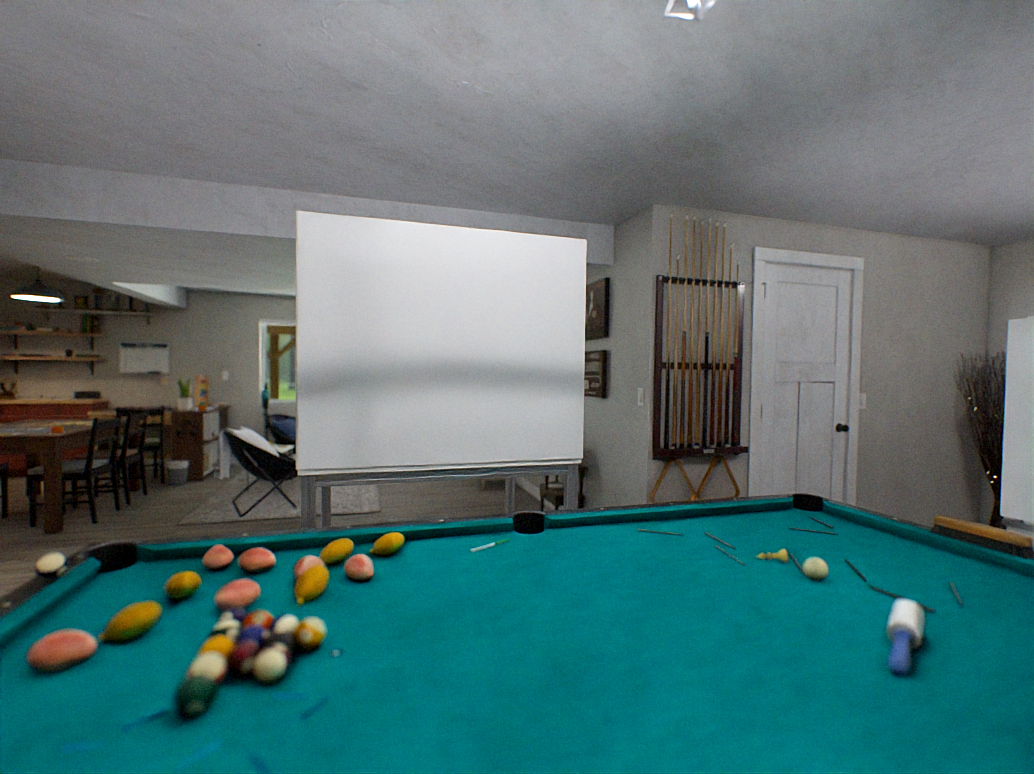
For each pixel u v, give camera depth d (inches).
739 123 82.30
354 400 73.02
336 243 71.60
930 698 32.37
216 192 111.23
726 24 59.20
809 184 107.90
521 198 118.86
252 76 70.94
